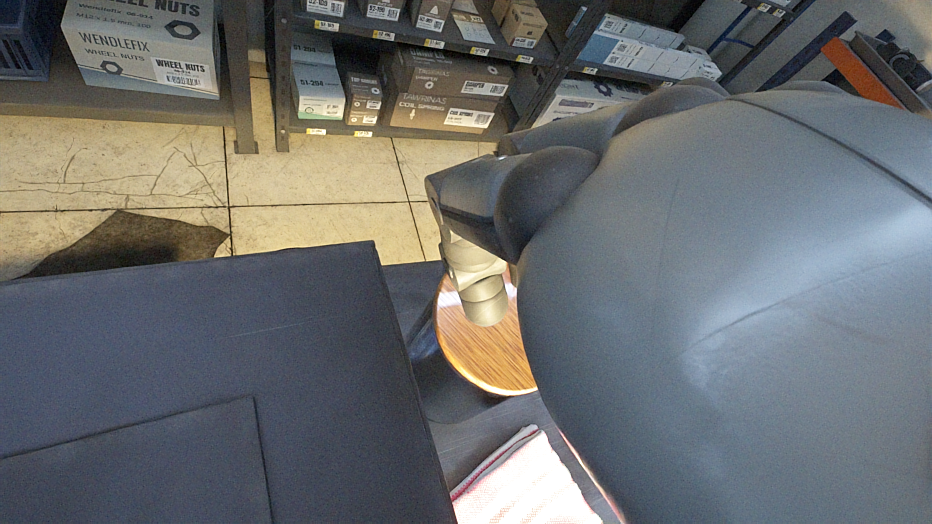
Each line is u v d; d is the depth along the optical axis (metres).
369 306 0.117
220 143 1.402
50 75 1.124
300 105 1.384
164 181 1.266
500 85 1.565
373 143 1.664
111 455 0.079
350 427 0.100
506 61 1.591
